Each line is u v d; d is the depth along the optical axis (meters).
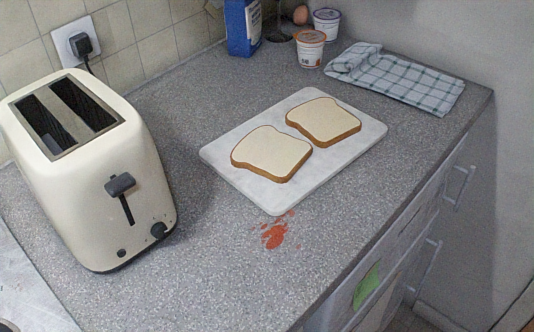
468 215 1.034
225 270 0.567
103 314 0.533
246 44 0.940
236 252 0.587
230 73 0.928
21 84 0.728
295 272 0.554
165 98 0.881
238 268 0.567
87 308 0.541
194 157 0.738
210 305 0.531
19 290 0.561
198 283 0.556
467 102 0.783
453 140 0.709
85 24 0.754
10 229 0.655
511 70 0.759
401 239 0.766
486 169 0.923
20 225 0.659
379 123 0.741
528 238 0.928
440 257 1.193
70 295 0.557
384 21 0.916
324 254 0.570
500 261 1.029
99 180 0.479
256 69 0.930
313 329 0.697
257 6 0.921
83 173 0.465
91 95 0.561
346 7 0.969
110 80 0.866
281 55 0.966
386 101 0.805
